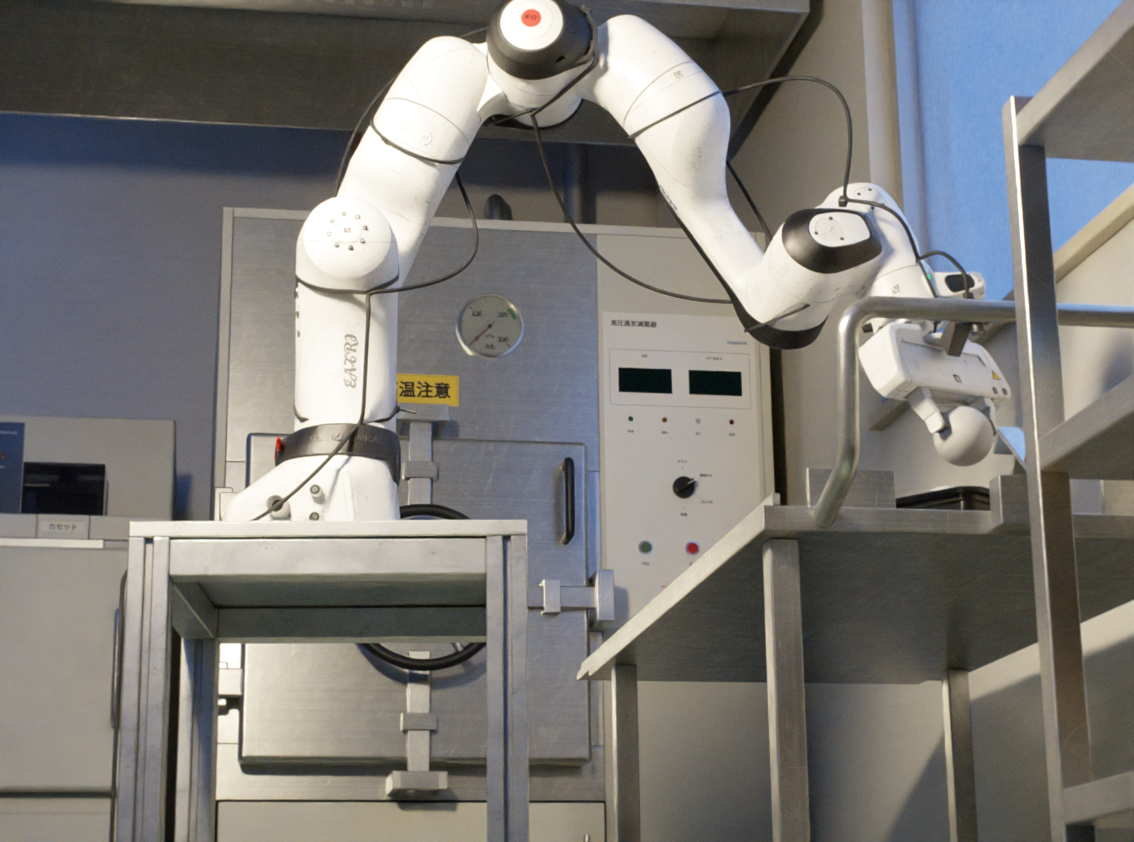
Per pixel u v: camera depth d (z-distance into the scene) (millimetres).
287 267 4192
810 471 2203
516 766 2112
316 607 2542
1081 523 2187
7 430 4621
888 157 3877
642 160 5741
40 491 4599
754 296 2469
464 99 2481
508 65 2445
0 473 4595
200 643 2520
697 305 4313
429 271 4238
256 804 3898
